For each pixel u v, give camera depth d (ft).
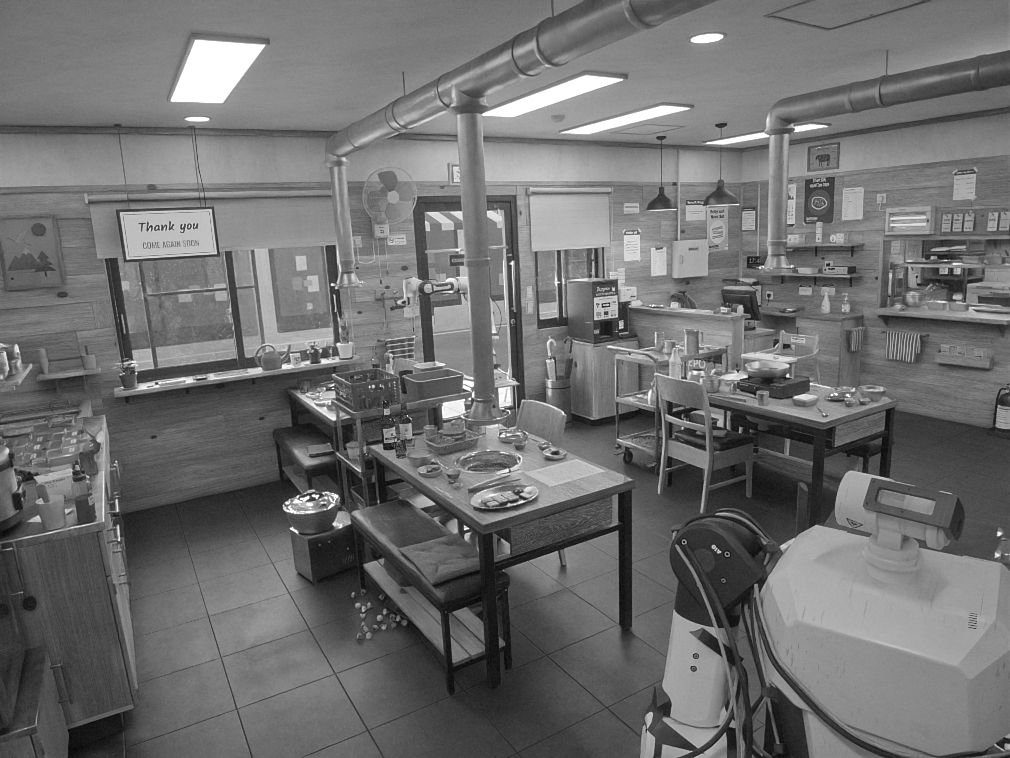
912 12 8.654
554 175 19.623
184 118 13.264
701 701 2.895
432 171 17.624
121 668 7.832
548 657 9.142
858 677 2.338
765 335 18.160
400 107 10.521
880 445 12.959
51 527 7.287
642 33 9.315
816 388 13.705
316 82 11.161
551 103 13.728
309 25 8.245
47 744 6.345
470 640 8.885
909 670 2.219
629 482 9.126
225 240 15.180
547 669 8.883
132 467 14.941
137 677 9.040
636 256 21.721
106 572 7.602
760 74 12.102
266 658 9.395
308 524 11.244
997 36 9.845
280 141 15.530
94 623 7.605
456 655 8.571
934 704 2.188
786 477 15.229
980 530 2.741
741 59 10.965
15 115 11.887
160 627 10.280
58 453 10.234
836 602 2.408
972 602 2.239
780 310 22.196
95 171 13.693
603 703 8.163
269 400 16.331
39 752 6.065
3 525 7.178
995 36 9.844
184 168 14.567
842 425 11.689
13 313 13.316
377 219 16.151
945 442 16.958
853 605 2.374
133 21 7.627
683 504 14.053
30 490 8.611
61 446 10.271
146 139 14.090
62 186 13.388
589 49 6.823
